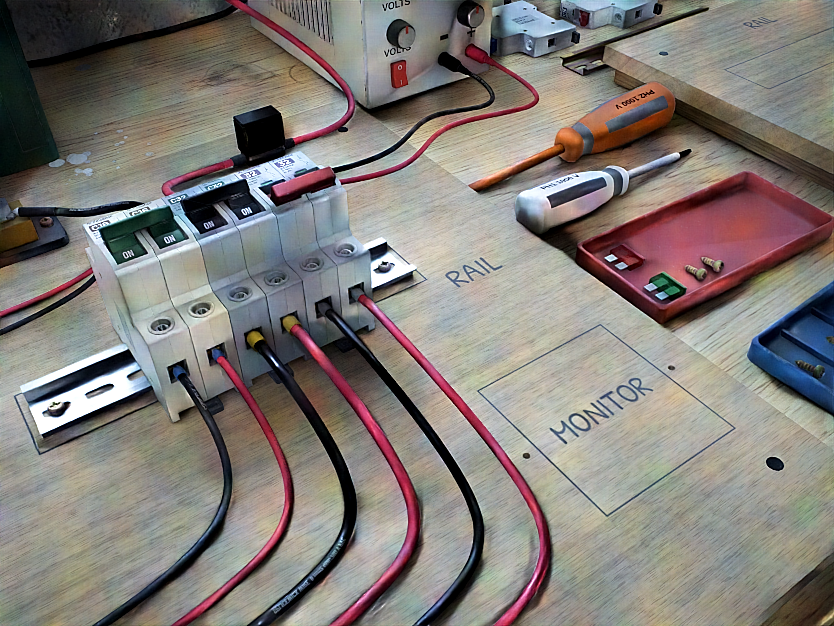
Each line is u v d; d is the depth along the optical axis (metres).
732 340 0.451
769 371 0.428
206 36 0.777
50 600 0.298
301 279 0.358
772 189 0.546
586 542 0.315
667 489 0.333
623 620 0.291
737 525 0.320
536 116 0.650
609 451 0.349
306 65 0.726
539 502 0.329
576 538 0.316
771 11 0.721
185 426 0.361
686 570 0.305
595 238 0.502
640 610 0.293
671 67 0.636
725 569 0.306
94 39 0.761
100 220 0.351
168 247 0.334
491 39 0.730
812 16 0.712
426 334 0.405
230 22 0.802
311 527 0.321
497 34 0.730
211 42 0.766
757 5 0.732
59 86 0.698
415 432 0.357
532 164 0.577
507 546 0.314
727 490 0.333
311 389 0.378
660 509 0.326
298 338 0.357
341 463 0.325
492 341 0.401
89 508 0.329
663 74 0.630
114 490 0.335
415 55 0.645
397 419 0.363
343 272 0.370
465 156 0.604
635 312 0.417
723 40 0.674
